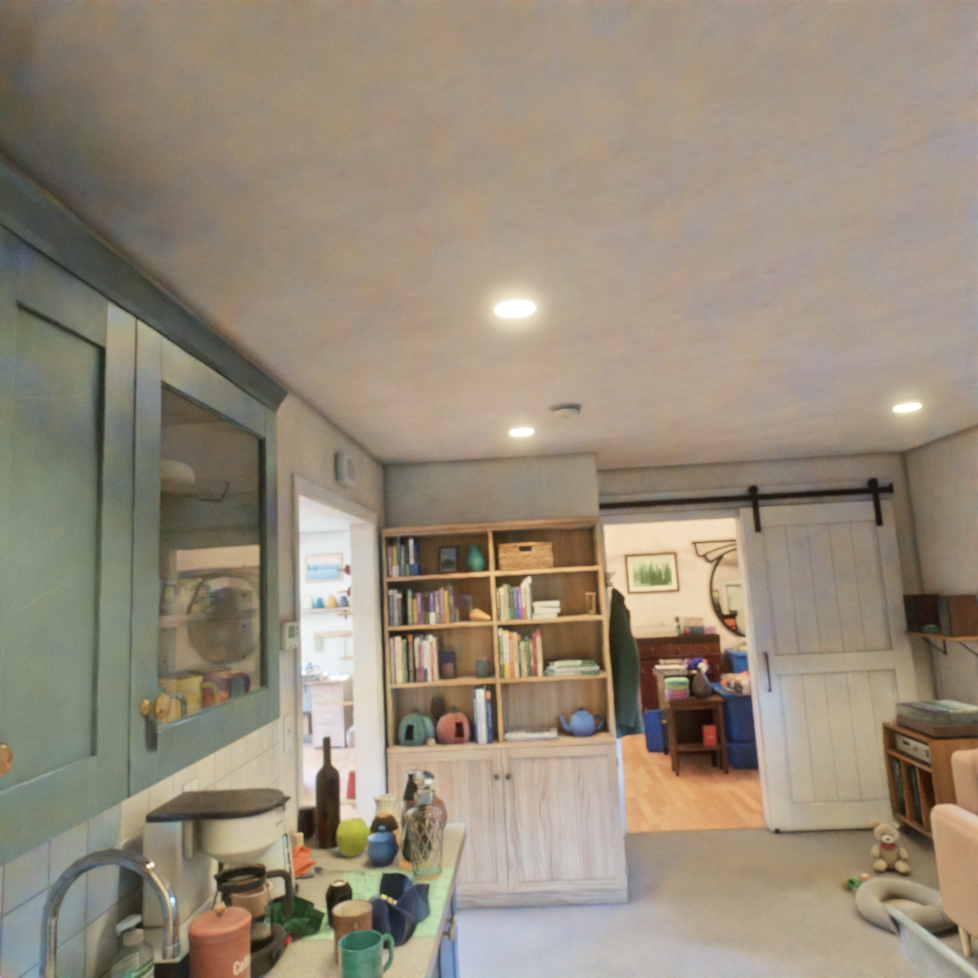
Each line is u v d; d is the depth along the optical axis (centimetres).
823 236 169.1
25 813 75.0
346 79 109.1
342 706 787.5
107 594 91.9
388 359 241.3
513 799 380.1
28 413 80.4
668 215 155.4
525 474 435.4
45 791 78.3
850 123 126.6
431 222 152.9
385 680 408.7
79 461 89.1
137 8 94.1
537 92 114.3
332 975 140.4
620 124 123.5
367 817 377.6
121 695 93.7
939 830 310.7
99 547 91.4
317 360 238.4
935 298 212.5
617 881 371.7
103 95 109.8
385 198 142.7
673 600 833.0
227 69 105.8
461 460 438.7
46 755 79.9
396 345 228.0
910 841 436.0
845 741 468.0
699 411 342.2
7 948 111.7
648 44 105.3
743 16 101.0
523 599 401.5
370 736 383.2
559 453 433.0
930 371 293.0
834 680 473.5
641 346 241.9
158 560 105.1
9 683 75.0
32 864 118.3
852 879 372.9
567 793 379.6
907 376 298.9
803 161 137.6
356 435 354.1
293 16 96.8
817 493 491.0
